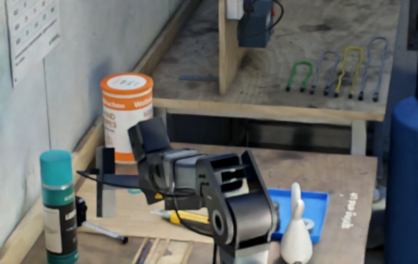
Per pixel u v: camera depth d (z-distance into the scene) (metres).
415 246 3.498
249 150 1.628
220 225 1.602
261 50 3.426
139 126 1.880
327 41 3.495
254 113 3.095
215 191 1.580
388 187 3.555
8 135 2.216
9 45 2.183
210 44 3.482
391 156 3.506
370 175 2.617
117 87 2.633
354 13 3.755
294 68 3.259
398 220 3.519
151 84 2.649
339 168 2.653
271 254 2.285
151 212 2.454
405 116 3.451
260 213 1.582
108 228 2.389
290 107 3.008
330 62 3.321
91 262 2.263
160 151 1.872
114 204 1.969
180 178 1.724
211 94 3.097
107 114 2.656
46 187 2.176
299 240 2.217
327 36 3.540
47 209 2.196
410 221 3.479
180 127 3.796
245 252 1.593
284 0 3.900
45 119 2.428
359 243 2.322
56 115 2.499
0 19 2.133
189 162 1.702
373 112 2.967
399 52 4.504
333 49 3.426
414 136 3.372
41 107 2.397
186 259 2.253
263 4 3.284
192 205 1.958
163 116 3.148
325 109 2.990
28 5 2.268
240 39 3.231
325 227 2.387
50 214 2.196
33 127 2.356
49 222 2.205
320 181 2.591
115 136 2.663
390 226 3.571
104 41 2.832
